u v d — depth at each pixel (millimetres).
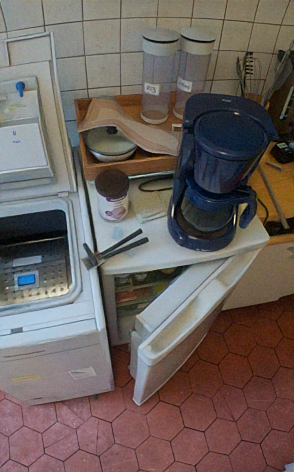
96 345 765
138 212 842
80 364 872
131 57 929
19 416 1259
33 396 1110
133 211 870
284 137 1122
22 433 1214
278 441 1221
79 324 688
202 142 569
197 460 1182
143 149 888
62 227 999
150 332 751
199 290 778
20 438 1200
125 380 1383
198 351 1473
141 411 1307
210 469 1158
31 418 1259
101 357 861
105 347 803
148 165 821
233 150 554
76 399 1324
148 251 790
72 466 1149
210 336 1519
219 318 1576
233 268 871
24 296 840
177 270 1280
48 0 730
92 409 1303
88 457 1177
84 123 809
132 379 1387
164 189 920
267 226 1438
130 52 916
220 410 1315
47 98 735
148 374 809
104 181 768
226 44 948
